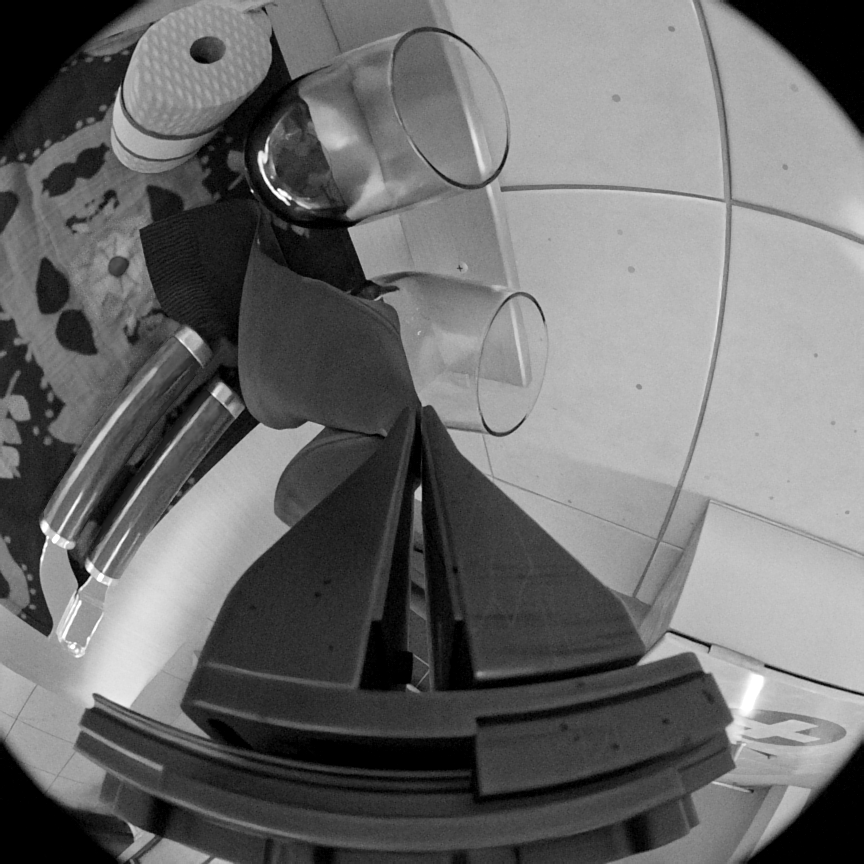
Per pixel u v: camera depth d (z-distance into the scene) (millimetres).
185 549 188
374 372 106
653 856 1440
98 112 73
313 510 58
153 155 92
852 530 150
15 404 93
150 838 429
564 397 287
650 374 221
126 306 129
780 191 92
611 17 78
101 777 684
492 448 401
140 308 136
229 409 168
